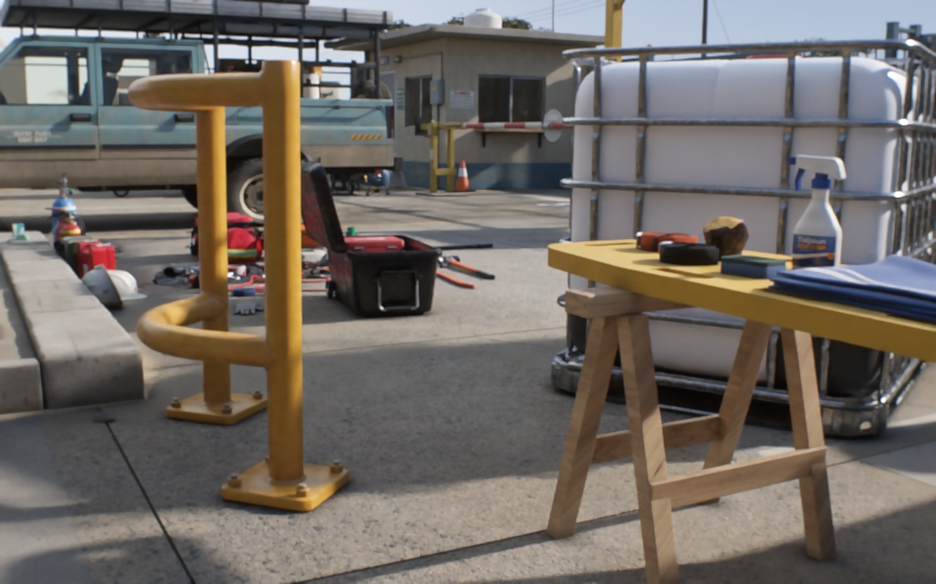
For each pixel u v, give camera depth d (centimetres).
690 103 271.5
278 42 993.8
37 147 752.1
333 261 468.7
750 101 262.0
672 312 284.2
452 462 241.3
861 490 221.9
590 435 185.8
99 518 202.4
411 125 1532.6
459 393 306.3
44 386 281.6
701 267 171.6
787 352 188.1
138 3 770.4
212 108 263.4
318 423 272.9
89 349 290.8
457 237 775.8
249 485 215.1
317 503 210.7
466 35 1377.2
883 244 255.0
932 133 311.7
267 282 209.7
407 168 1547.7
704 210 274.0
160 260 622.6
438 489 222.6
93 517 202.9
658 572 165.7
